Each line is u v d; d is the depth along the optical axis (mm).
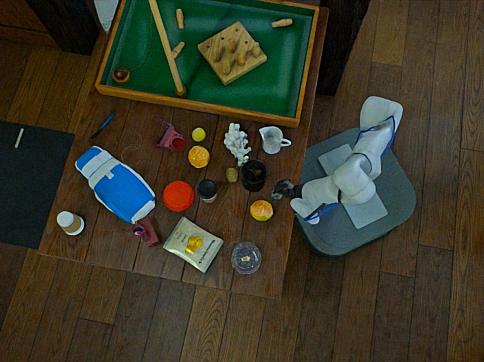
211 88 1699
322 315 2173
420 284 2211
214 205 1591
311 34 1719
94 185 1576
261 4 1783
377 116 1328
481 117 2456
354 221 1988
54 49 2593
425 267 2233
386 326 2157
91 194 1606
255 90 1696
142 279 2227
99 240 1559
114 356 2128
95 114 1693
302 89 1654
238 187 1609
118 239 1560
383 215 1994
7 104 2498
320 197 1220
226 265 1532
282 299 2195
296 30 1767
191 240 1522
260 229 1566
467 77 2525
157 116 1688
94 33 2578
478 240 2269
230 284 1515
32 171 2383
